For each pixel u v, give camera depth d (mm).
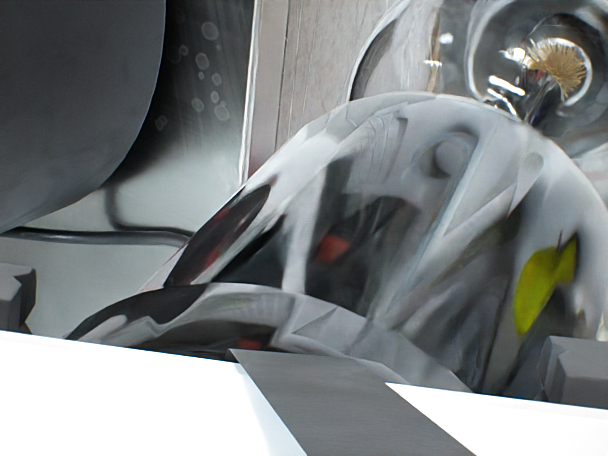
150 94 552
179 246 586
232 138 557
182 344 168
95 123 534
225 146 561
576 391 173
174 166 582
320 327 174
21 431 116
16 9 476
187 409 124
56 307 661
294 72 562
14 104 489
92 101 524
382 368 171
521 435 128
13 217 550
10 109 489
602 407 173
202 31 550
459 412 132
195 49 555
